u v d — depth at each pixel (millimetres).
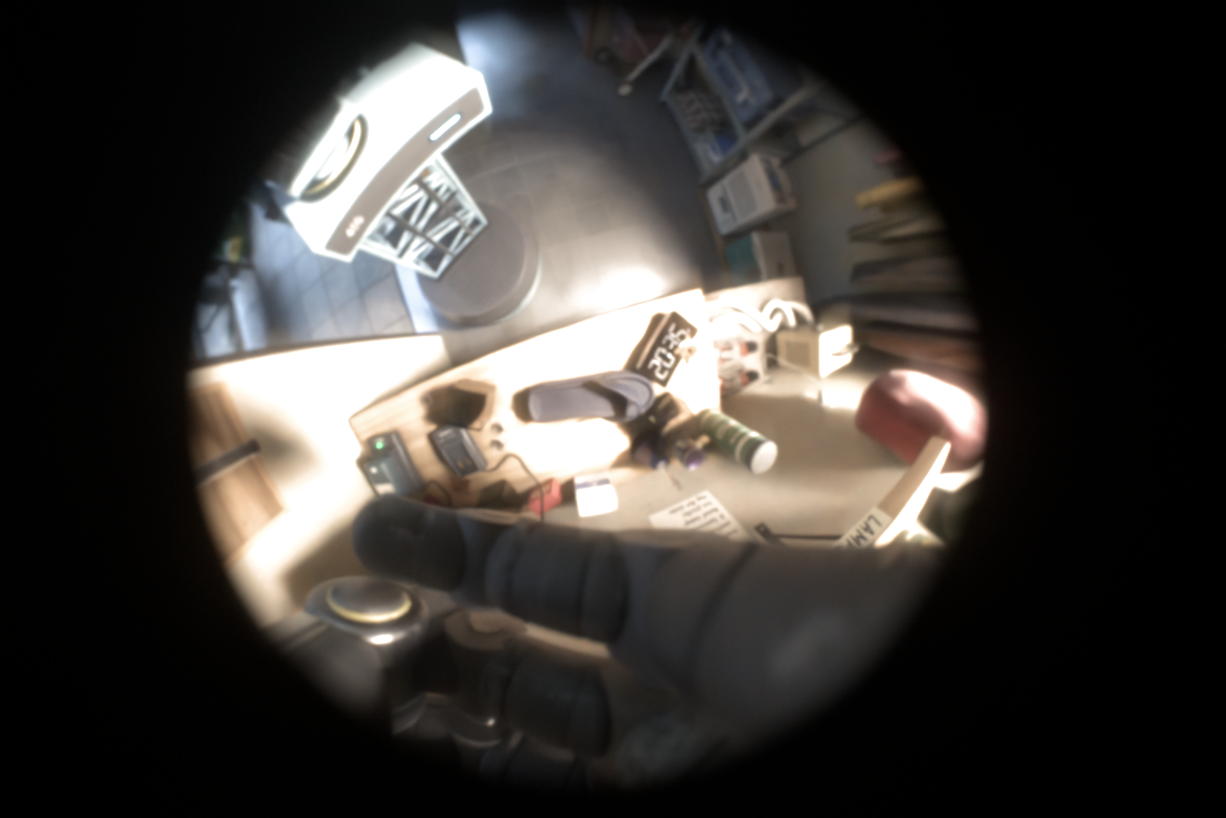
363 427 470
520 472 552
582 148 972
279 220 167
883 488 246
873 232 381
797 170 730
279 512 221
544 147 947
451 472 532
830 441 420
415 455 508
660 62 737
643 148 995
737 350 682
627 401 495
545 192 1042
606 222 1130
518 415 511
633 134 959
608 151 990
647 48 507
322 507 334
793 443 479
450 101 156
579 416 487
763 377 820
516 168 974
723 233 1122
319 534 299
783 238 914
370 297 1065
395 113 140
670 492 508
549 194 1048
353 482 450
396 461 453
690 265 1245
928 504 144
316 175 142
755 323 722
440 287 870
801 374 768
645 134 962
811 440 456
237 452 148
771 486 403
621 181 1059
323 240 183
